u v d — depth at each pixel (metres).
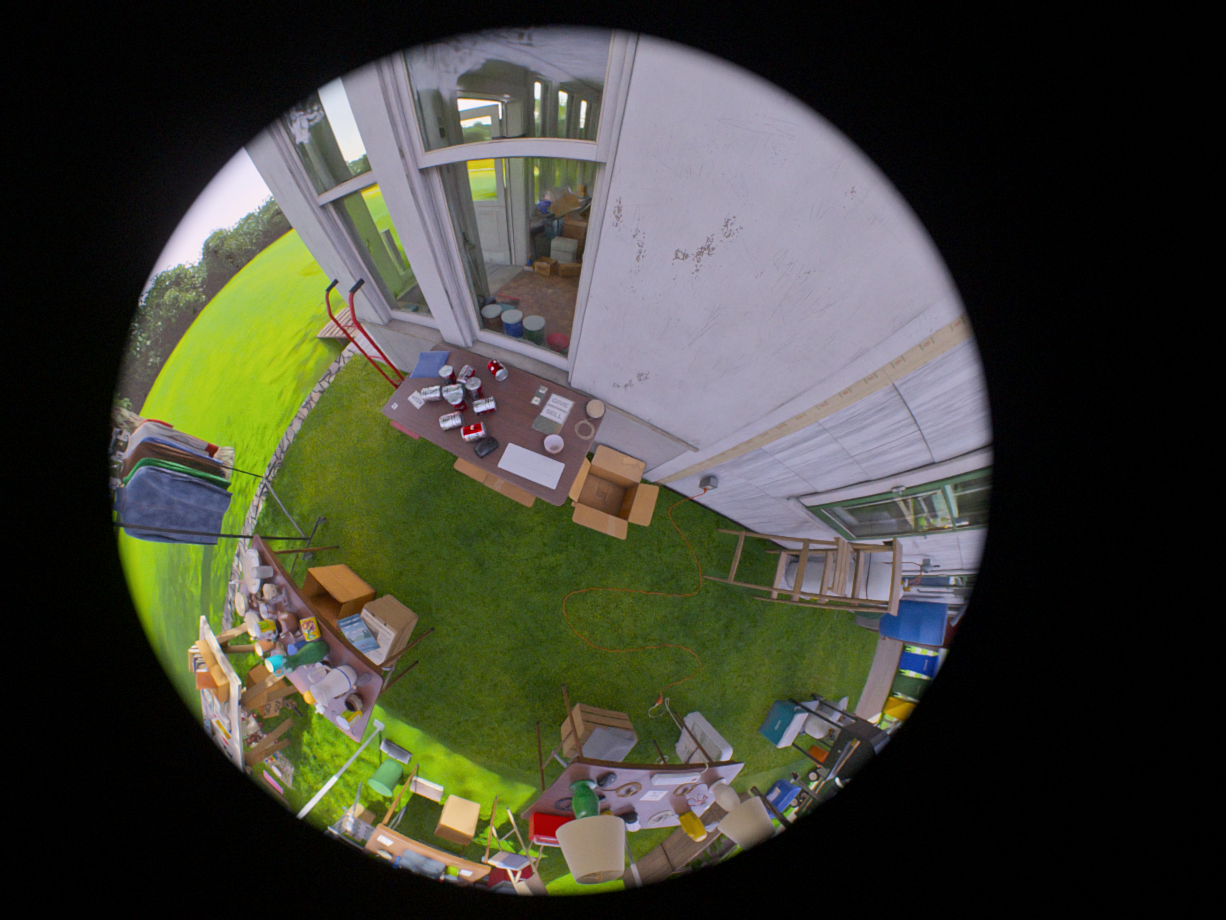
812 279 0.198
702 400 0.686
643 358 0.666
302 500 1.393
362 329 0.793
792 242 0.173
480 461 0.850
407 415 0.899
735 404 0.612
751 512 1.274
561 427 0.906
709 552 1.459
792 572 1.286
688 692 1.078
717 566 1.420
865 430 0.341
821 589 0.700
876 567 0.562
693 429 0.847
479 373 0.976
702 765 0.417
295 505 1.381
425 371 0.968
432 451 1.607
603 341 0.681
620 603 1.342
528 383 0.967
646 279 0.424
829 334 0.251
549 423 0.909
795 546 1.322
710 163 0.138
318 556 1.276
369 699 0.490
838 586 0.478
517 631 1.251
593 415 0.892
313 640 0.540
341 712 0.428
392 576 1.304
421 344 1.235
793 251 0.184
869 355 0.206
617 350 0.689
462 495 1.517
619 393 0.890
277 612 0.502
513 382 0.966
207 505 0.471
